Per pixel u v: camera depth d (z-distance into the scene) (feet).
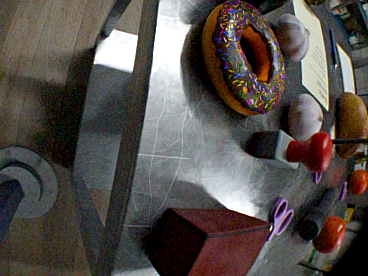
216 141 0.511
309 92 0.717
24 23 3.160
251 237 0.317
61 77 3.211
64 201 2.939
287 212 0.554
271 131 0.490
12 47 3.062
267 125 0.581
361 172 0.828
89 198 1.624
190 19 0.543
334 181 0.805
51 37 3.251
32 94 3.059
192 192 0.474
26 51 3.116
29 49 3.133
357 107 0.669
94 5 3.519
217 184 0.497
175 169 0.470
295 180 0.617
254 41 0.540
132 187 0.438
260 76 0.514
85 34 3.404
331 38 0.988
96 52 2.586
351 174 0.949
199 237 0.304
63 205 2.924
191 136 0.492
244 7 0.472
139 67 0.545
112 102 2.552
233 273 0.294
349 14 4.074
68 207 2.938
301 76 0.698
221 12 0.463
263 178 0.552
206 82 0.526
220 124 0.521
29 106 3.023
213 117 0.518
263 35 0.508
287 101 0.636
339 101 0.847
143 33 0.572
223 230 0.309
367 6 2.570
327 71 0.857
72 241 2.843
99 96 2.522
